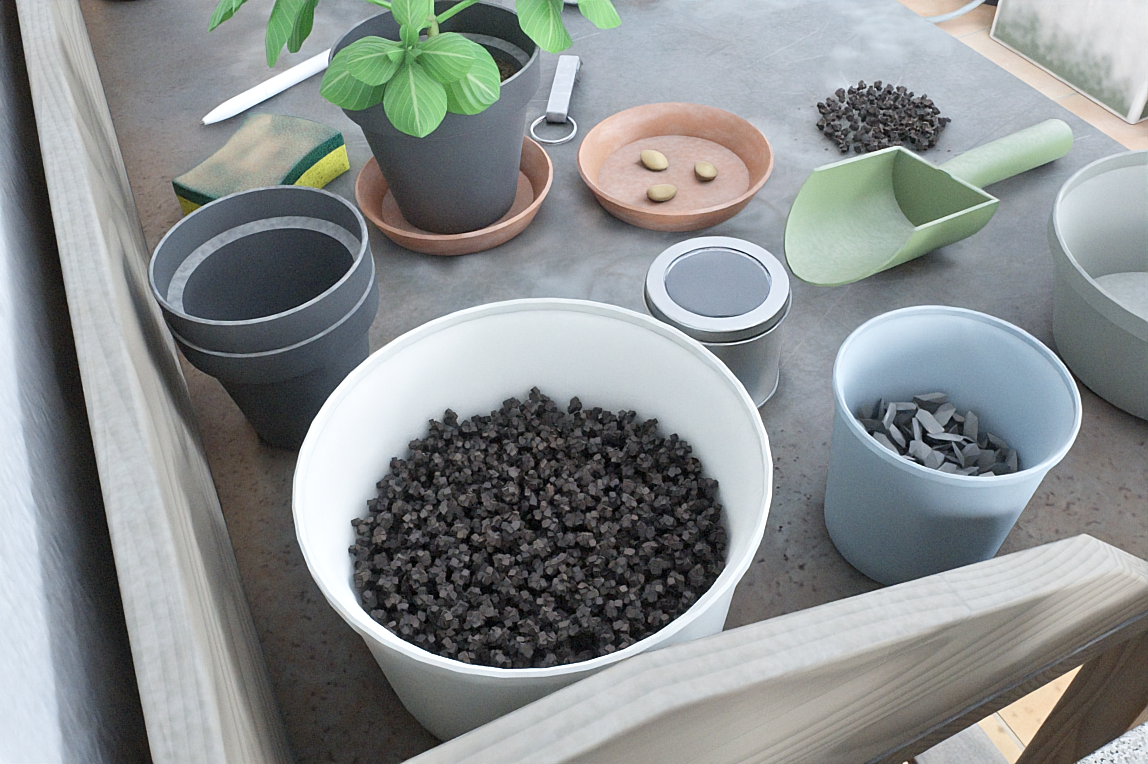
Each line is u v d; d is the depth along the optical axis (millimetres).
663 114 630
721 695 256
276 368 409
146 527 292
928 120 629
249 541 439
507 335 400
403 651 293
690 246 469
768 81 680
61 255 384
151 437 320
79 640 303
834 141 628
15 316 376
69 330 475
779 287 447
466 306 538
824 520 433
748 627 275
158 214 609
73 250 385
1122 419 463
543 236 576
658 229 571
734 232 571
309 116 678
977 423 411
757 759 302
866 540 395
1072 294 452
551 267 557
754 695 265
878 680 302
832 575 414
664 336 384
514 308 396
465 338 395
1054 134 581
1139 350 428
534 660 347
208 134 669
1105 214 504
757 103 662
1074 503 432
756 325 432
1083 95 2209
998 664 350
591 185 573
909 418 413
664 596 359
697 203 584
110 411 325
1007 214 570
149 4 808
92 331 352
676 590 353
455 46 440
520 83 508
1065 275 444
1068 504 432
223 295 459
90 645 312
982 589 313
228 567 393
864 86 659
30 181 510
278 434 460
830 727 312
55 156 431
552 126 655
